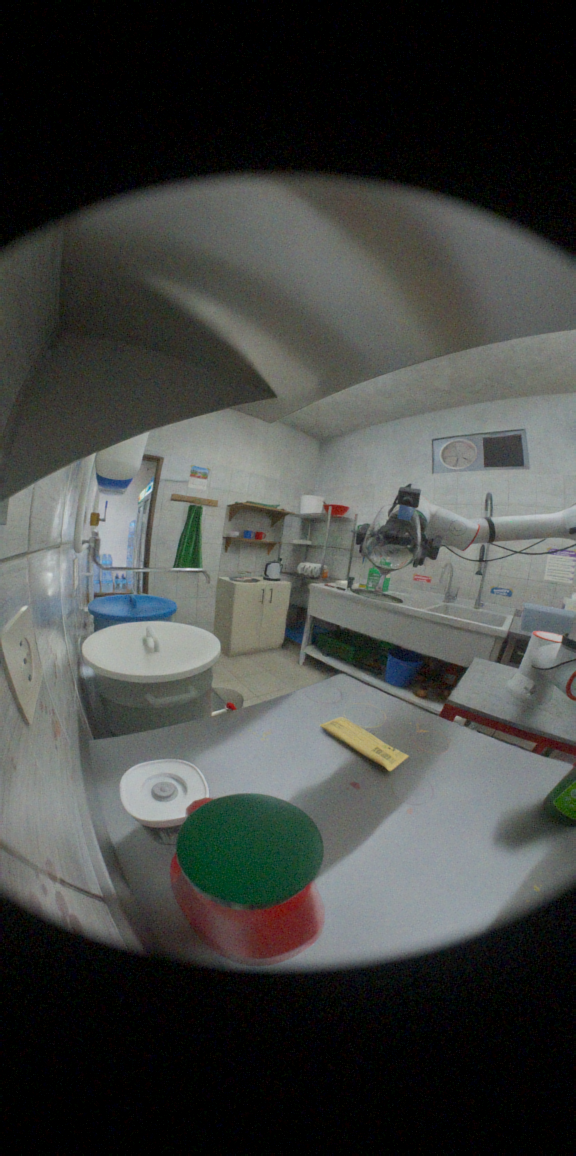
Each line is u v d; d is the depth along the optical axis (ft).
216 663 6.892
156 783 0.565
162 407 0.458
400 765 0.975
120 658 1.470
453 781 0.798
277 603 8.027
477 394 4.358
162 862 0.375
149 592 6.688
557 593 3.776
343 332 0.332
